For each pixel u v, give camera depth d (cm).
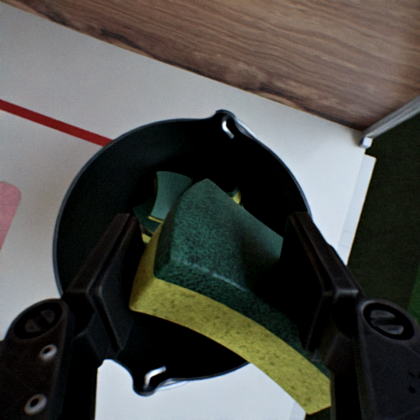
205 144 37.6
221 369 30.0
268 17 37.8
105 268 6.8
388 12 32.3
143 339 34.7
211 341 36.0
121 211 43.9
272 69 47.7
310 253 7.2
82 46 55.8
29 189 52.3
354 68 41.6
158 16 44.4
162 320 41.2
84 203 33.7
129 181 40.6
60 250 30.4
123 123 54.7
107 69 55.6
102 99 54.9
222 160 41.0
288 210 36.0
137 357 31.2
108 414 49.1
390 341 5.0
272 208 40.2
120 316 7.5
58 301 6.0
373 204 140.8
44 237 51.6
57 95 54.5
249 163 37.7
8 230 51.3
